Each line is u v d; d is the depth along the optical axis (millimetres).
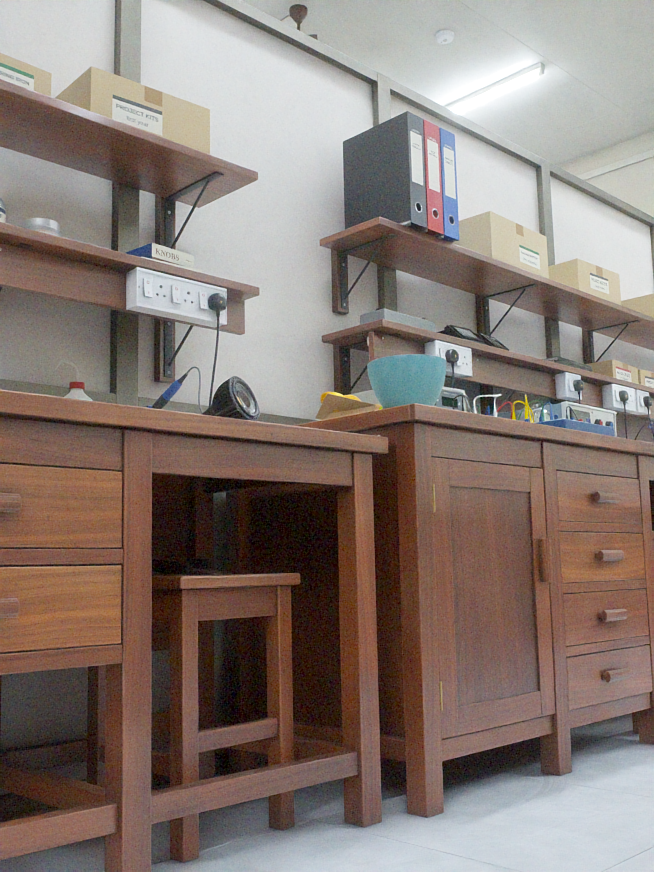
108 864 1478
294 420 2677
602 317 3719
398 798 2053
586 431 2614
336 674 2153
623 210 4309
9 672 1362
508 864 1580
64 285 1972
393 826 1831
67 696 2117
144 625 1529
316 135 2916
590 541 2451
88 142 2113
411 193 2723
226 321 2213
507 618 2168
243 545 2391
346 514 1928
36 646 1396
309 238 2841
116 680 1503
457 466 2088
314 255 2848
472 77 5945
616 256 4236
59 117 1993
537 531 2283
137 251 2205
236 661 2351
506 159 3676
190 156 2197
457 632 2033
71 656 1434
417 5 5165
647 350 4347
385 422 2019
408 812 1919
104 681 1837
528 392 3179
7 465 1396
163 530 2262
